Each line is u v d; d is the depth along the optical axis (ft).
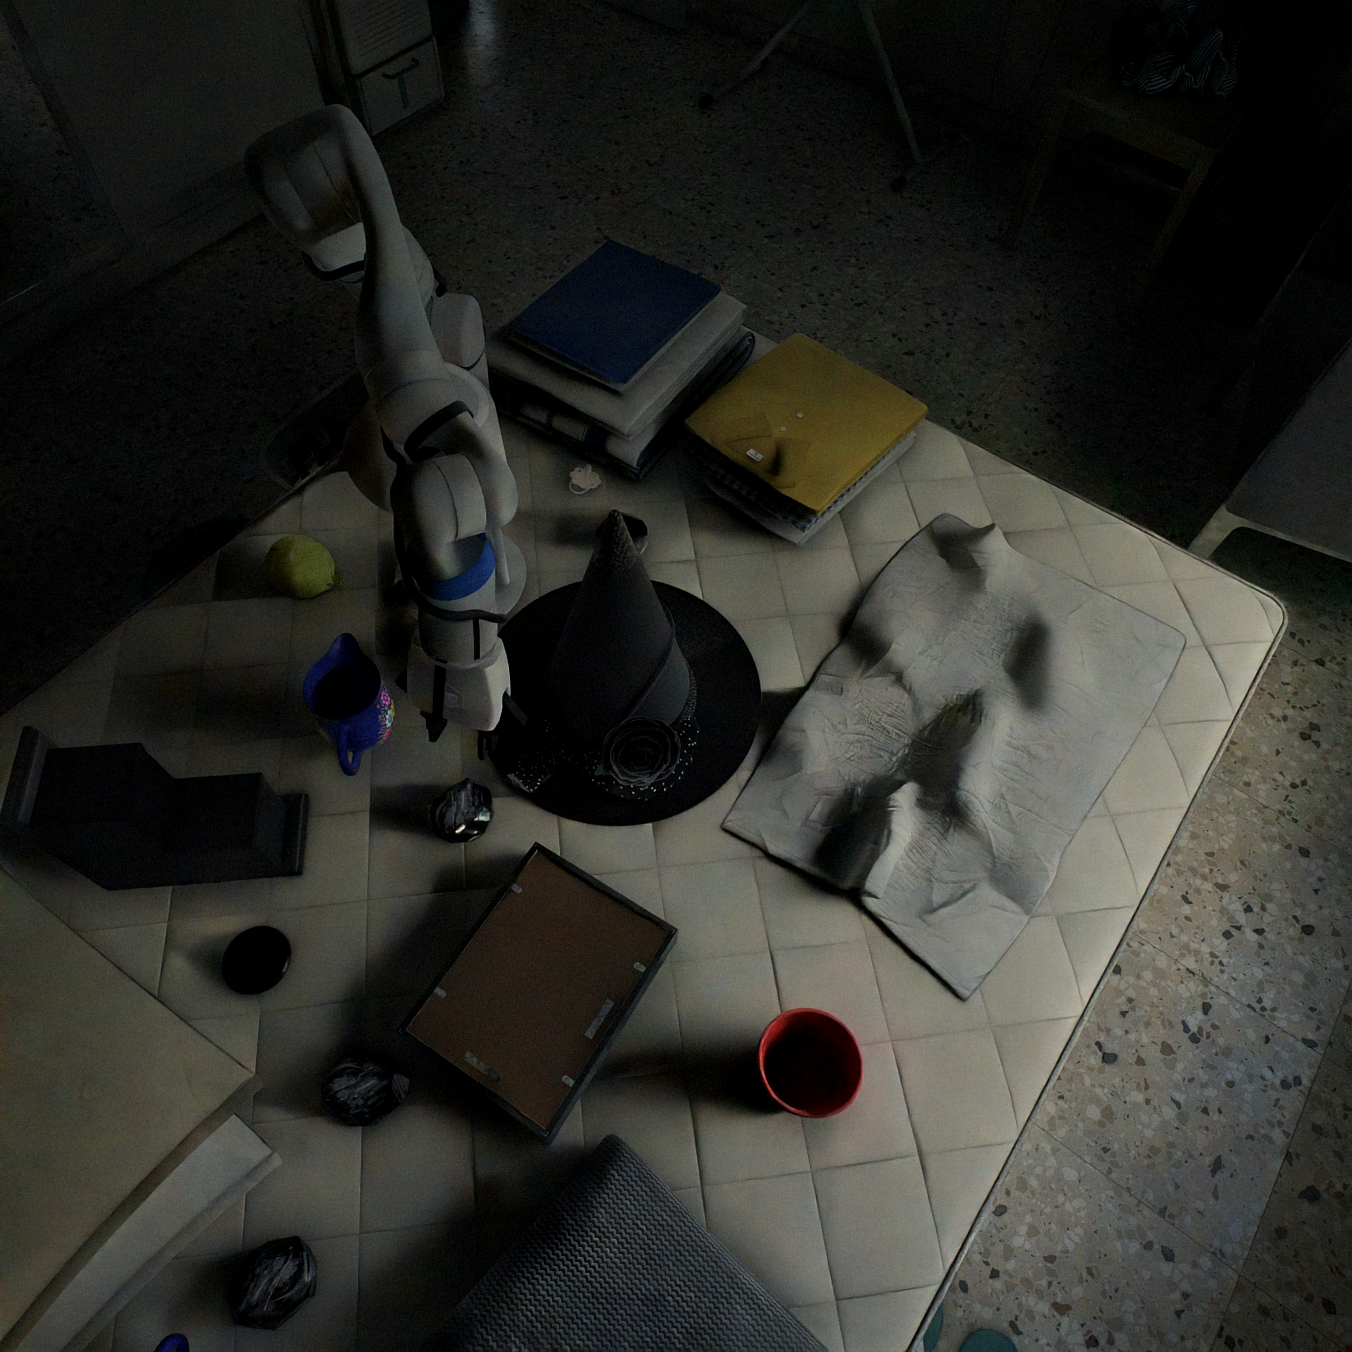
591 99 10.374
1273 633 4.569
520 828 3.941
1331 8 7.782
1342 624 6.895
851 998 3.610
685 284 5.049
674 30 11.210
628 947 3.534
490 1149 3.313
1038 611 4.549
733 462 4.739
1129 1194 4.945
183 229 8.580
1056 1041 3.559
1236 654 4.468
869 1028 3.554
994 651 4.431
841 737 4.173
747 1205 3.240
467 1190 3.245
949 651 4.426
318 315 8.418
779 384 4.850
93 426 7.660
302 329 8.317
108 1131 2.649
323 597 4.527
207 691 4.246
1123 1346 4.598
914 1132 3.370
